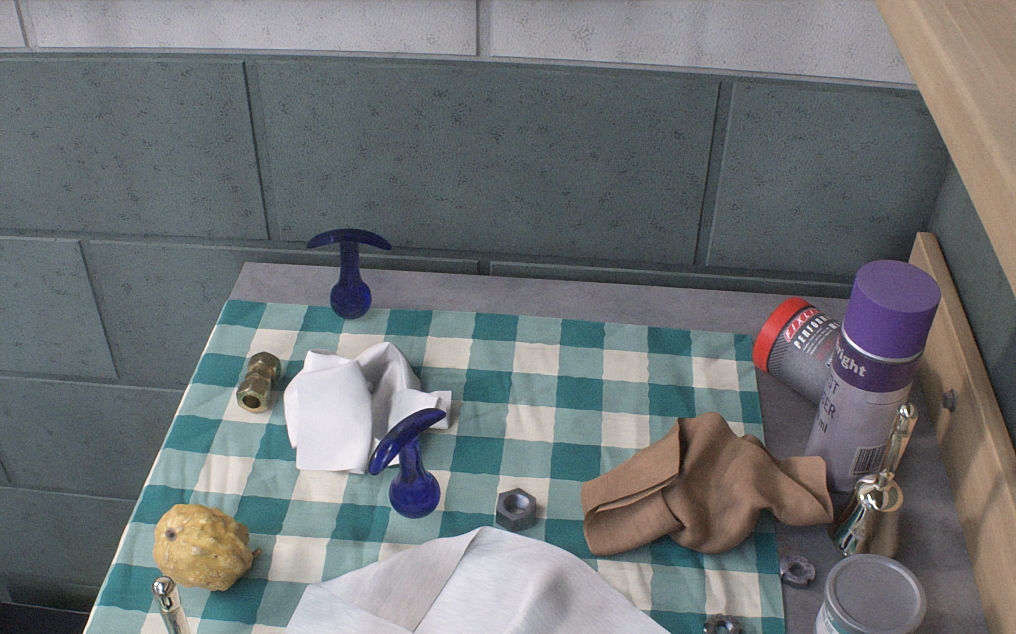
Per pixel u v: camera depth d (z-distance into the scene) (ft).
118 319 4.050
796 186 3.378
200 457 2.965
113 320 4.056
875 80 3.107
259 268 3.645
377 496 2.862
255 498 2.853
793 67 3.111
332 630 2.530
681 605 2.592
